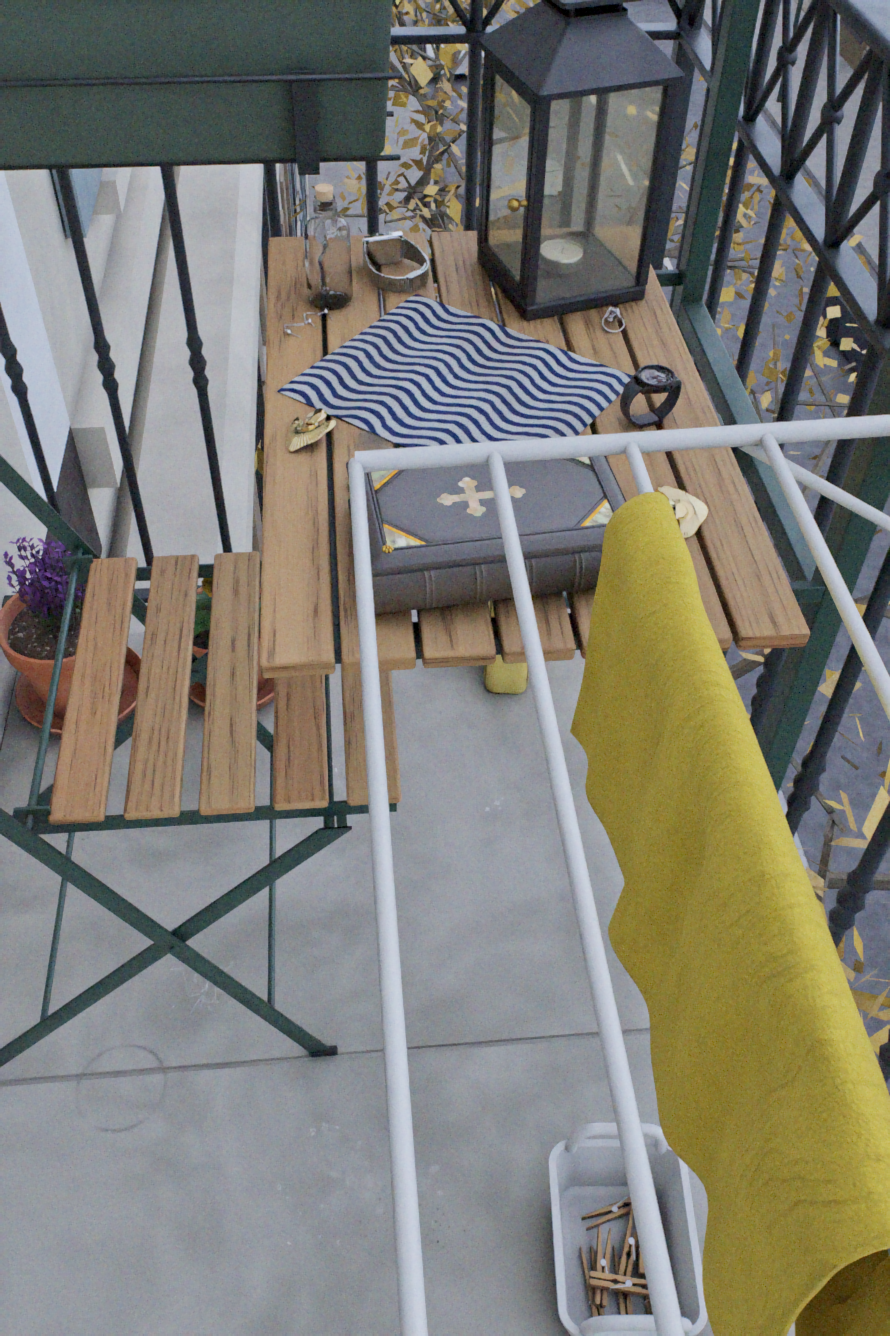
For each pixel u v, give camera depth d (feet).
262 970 4.541
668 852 1.528
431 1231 3.894
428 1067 4.282
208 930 4.658
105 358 4.555
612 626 1.784
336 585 2.611
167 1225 3.895
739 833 1.302
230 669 3.635
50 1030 4.047
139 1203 3.942
